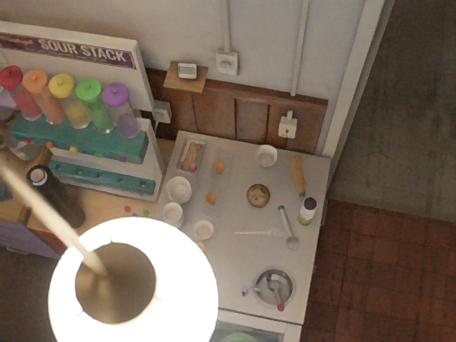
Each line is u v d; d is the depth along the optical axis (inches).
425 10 160.88
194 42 81.81
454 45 156.03
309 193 101.63
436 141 144.40
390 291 129.60
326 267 132.10
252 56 82.03
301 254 97.31
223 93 91.26
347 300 128.99
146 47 85.58
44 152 108.40
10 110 104.29
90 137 89.66
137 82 83.28
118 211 104.92
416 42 156.46
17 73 81.61
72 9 80.17
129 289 27.91
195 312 31.29
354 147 144.02
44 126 90.57
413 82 151.35
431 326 126.22
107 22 81.52
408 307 128.06
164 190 102.22
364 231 135.36
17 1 80.84
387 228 135.56
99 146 89.02
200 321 31.72
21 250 130.45
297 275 95.89
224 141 105.86
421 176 140.67
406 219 136.36
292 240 97.91
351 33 72.43
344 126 99.85
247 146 105.40
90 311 28.15
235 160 104.33
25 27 77.47
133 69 80.08
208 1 72.64
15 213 102.47
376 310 127.96
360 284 130.39
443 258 132.39
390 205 137.82
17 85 81.59
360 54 74.89
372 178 140.65
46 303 129.43
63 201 92.05
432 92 150.09
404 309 127.90
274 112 93.90
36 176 86.79
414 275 130.95
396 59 154.27
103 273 26.27
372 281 130.61
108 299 27.68
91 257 23.89
